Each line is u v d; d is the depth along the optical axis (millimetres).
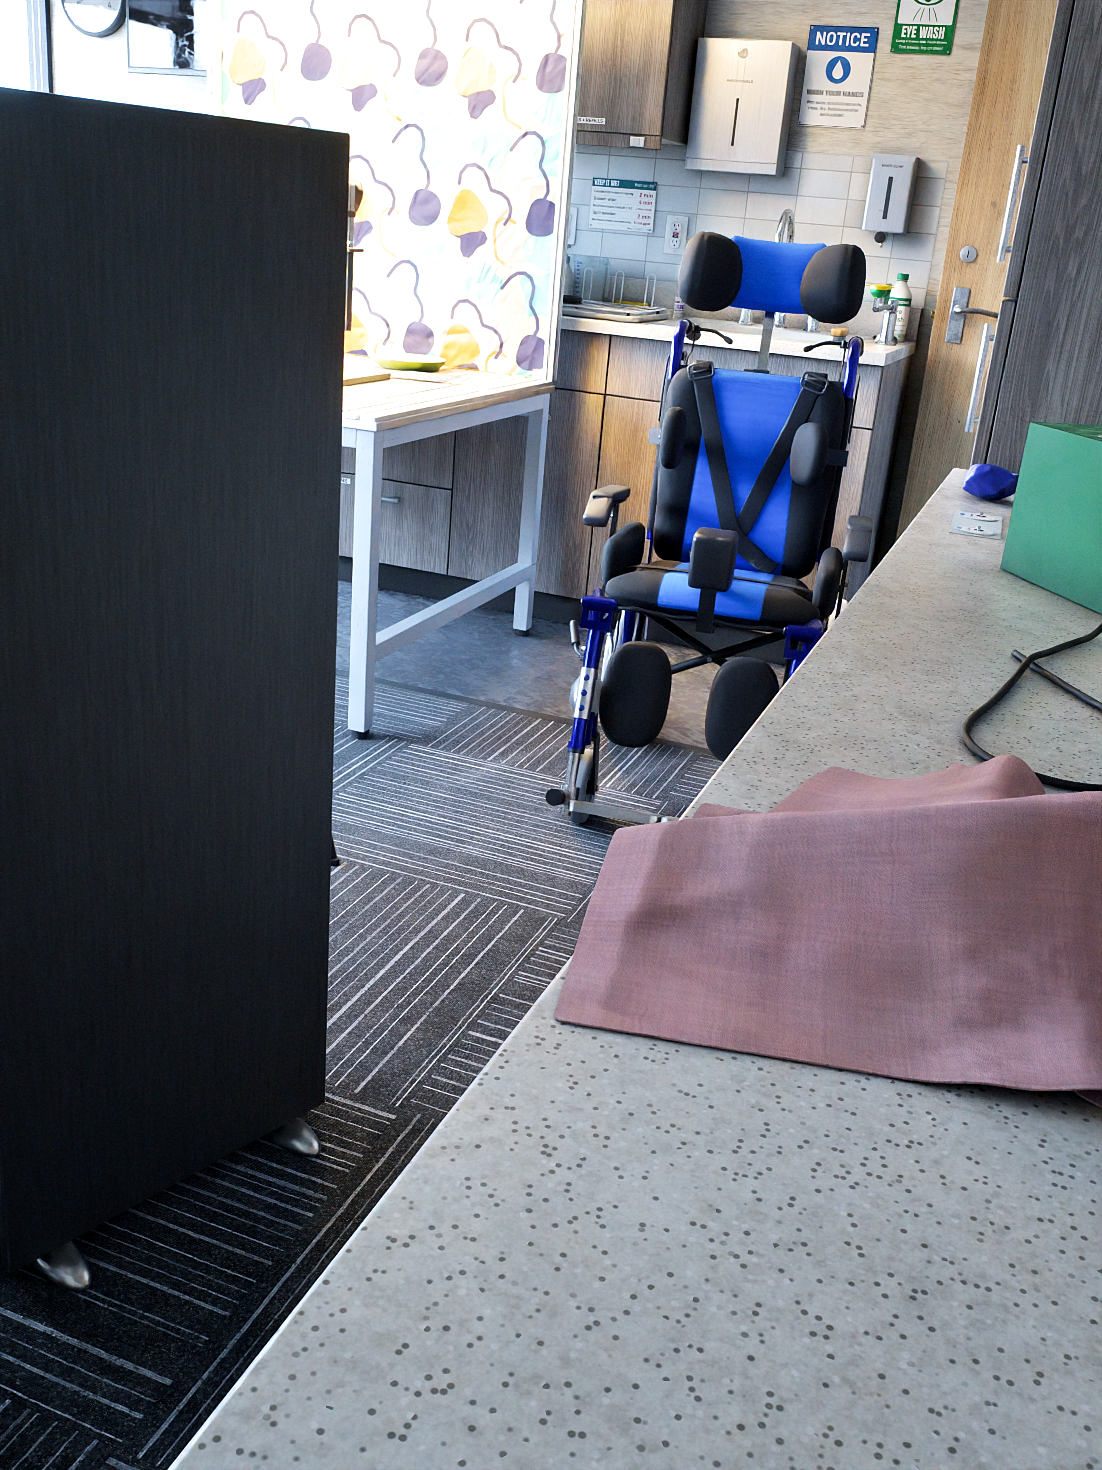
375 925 2305
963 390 3833
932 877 511
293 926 1654
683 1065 442
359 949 2227
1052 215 1652
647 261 4232
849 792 662
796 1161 400
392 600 4207
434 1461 293
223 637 1440
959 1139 416
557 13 3438
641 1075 435
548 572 4029
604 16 3743
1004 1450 308
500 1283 345
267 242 1336
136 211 1220
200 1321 1464
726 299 2725
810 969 493
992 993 476
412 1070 1926
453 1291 341
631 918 517
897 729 770
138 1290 1498
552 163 3561
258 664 1488
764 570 2804
